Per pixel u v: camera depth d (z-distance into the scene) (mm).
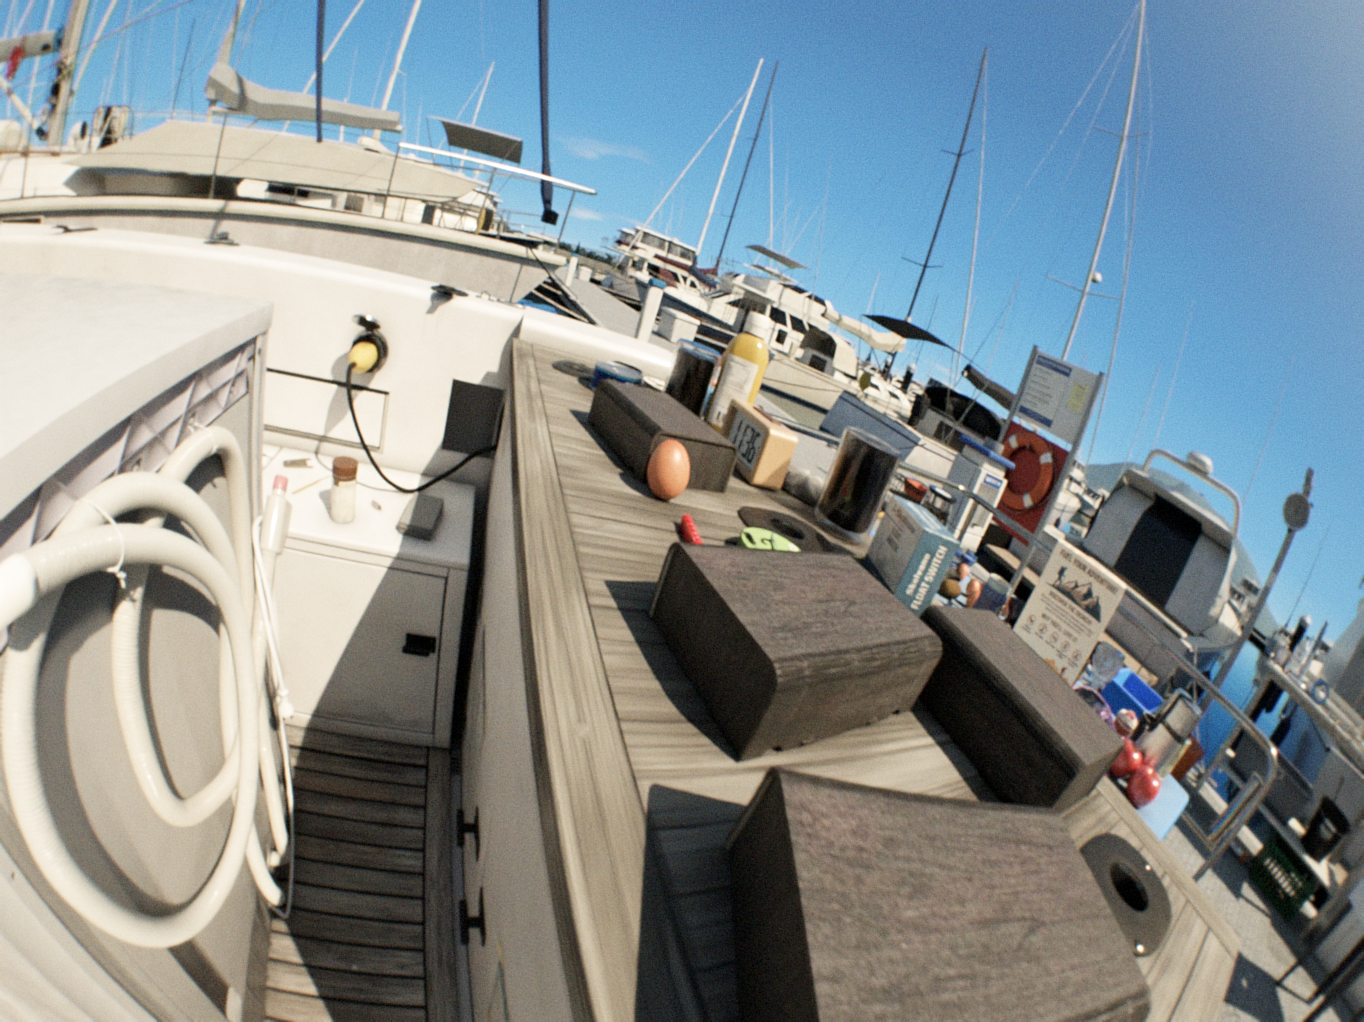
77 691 187
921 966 117
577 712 249
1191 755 1808
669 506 525
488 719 601
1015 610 1279
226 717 435
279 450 982
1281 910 991
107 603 231
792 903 140
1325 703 1272
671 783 230
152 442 288
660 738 254
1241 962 811
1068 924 135
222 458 421
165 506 280
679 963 154
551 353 1005
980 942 127
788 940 133
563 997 204
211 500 416
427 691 1015
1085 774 258
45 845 112
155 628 306
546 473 489
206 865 366
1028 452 3735
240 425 470
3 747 103
